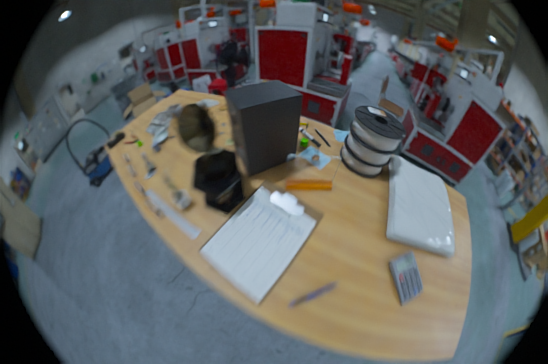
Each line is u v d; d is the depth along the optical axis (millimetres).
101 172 1314
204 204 478
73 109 4300
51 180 1237
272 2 2411
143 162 598
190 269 966
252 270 373
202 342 635
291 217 471
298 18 1105
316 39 1291
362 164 545
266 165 555
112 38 2816
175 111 805
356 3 10807
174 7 4455
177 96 1040
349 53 1647
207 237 423
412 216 434
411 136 1490
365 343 239
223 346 643
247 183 545
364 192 534
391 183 539
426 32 9021
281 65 1573
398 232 405
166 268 937
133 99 1803
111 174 1465
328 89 1539
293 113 447
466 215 450
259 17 4088
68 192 1171
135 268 873
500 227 961
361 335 257
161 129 722
